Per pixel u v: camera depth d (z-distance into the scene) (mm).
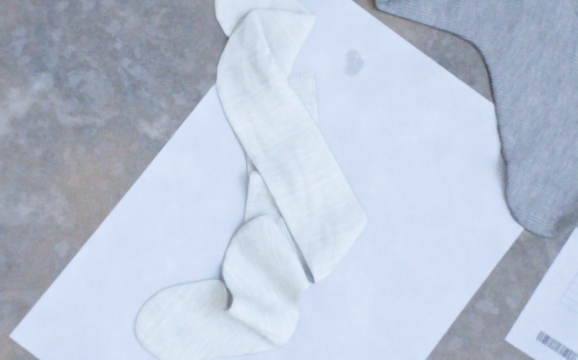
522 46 644
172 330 628
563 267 636
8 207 639
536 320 632
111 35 652
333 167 639
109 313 631
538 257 637
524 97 644
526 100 644
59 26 652
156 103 647
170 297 630
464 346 630
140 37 651
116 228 637
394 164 643
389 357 629
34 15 653
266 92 634
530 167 633
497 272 635
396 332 631
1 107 646
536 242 638
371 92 648
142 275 634
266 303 624
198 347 627
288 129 640
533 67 646
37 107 646
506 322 632
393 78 649
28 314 631
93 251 636
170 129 645
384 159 643
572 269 636
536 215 636
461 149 644
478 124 646
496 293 634
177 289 631
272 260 617
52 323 631
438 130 645
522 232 638
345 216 628
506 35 645
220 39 652
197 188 640
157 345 627
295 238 628
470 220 639
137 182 641
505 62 646
